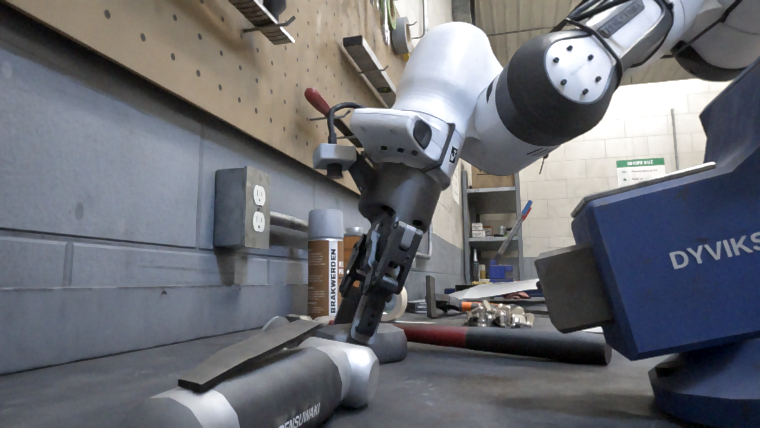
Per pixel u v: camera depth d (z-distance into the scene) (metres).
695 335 0.247
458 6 4.101
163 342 0.590
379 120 0.450
